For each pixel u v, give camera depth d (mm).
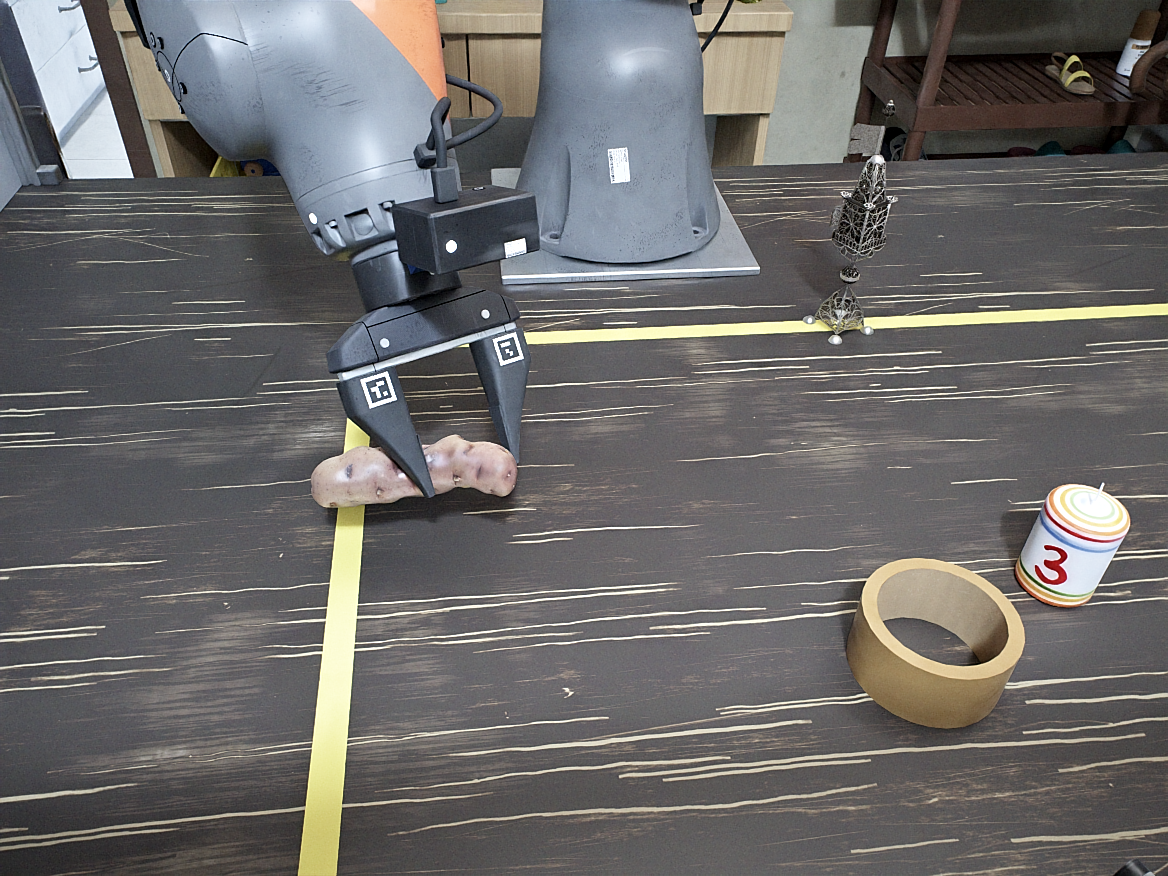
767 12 1529
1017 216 1124
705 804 527
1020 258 1042
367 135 536
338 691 578
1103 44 1989
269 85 518
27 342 863
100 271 966
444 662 597
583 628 621
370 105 533
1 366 833
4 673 584
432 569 658
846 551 683
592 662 600
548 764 543
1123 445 788
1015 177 1212
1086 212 1136
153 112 1540
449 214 482
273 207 1092
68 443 754
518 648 607
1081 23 1956
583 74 914
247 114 523
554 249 999
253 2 508
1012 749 560
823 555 679
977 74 1900
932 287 987
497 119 590
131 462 738
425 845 505
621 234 975
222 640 606
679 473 745
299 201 563
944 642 621
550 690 583
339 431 775
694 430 789
